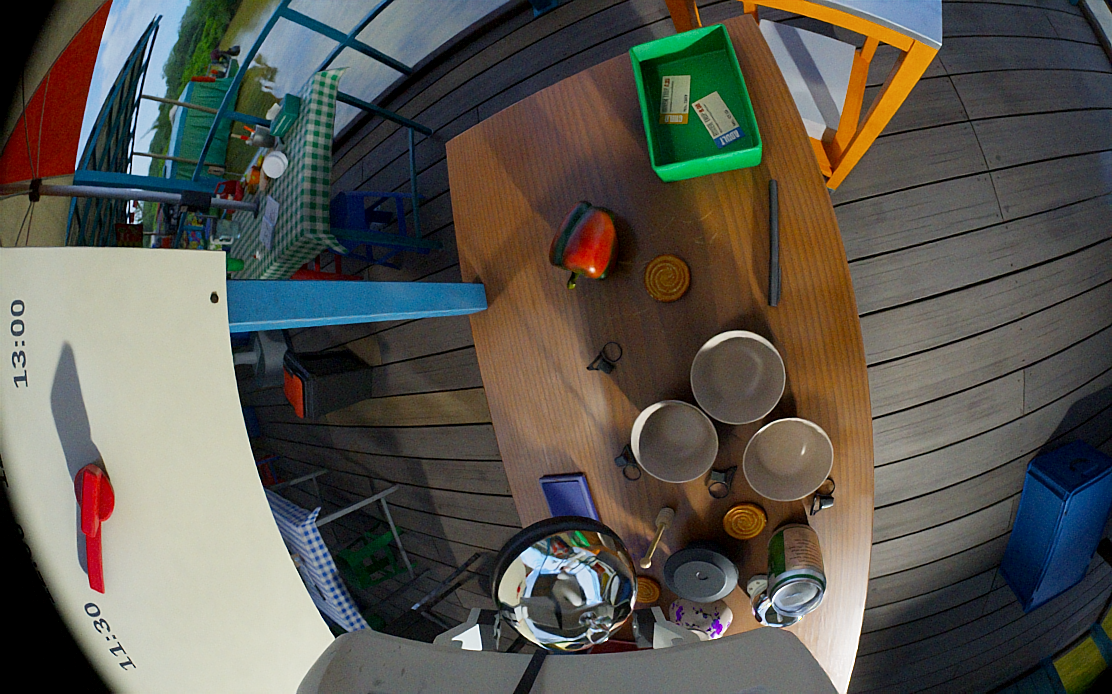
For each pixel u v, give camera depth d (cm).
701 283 41.8
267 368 217.8
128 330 10.8
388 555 177.2
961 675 63.0
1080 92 48.1
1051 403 68.5
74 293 6.2
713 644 11.0
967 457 85.2
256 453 330.4
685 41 37.3
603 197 45.9
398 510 194.0
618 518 46.3
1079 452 53.1
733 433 40.6
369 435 199.6
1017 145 72.6
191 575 9.6
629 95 44.2
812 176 36.5
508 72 152.1
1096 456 43.3
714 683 8.6
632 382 45.2
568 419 48.6
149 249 12.8
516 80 150.3
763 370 38.1
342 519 231.0
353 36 127.3
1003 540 72.0
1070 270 64.4
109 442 7.4
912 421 95.5
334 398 167.3
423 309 41.4
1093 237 56.4
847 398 35.6
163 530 9.2
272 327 25.4
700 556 37.7
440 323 168.8
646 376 44.5
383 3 116.3
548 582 14.3
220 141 521.1
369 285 34.7
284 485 192.5
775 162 38.0
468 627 12.8
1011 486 74.3
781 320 38.5
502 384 52.6
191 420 14.5
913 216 94.8
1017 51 63.9
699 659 10.2
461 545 173.0
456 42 159.4
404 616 110.9
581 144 46.9
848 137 84.3
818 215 36.5
